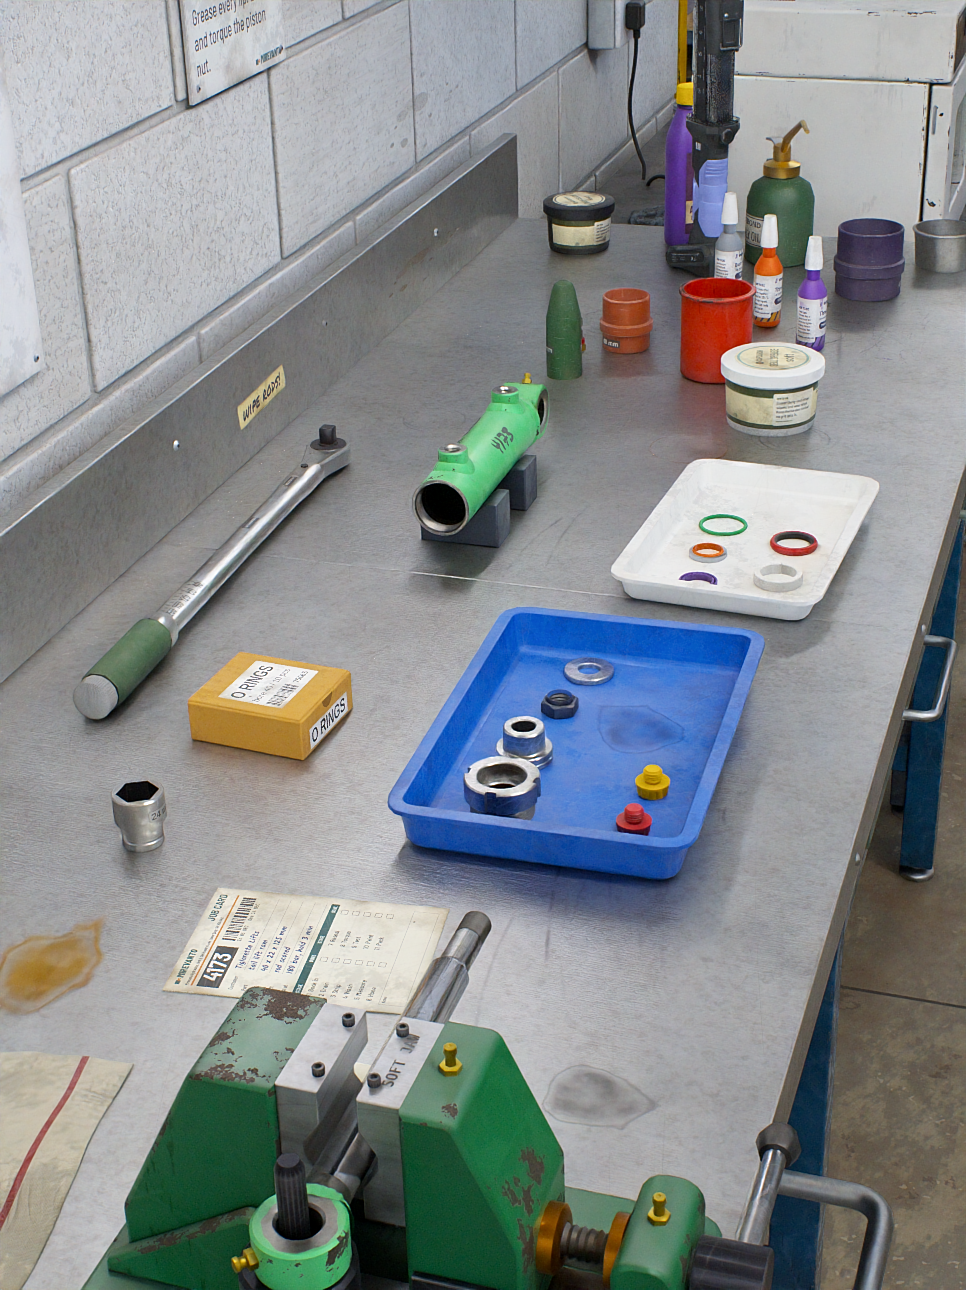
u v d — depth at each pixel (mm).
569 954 1179
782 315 2216
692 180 2416
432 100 2380
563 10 2849
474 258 2444
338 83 2099
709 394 2003
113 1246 955
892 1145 2305
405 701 1457
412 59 2306
